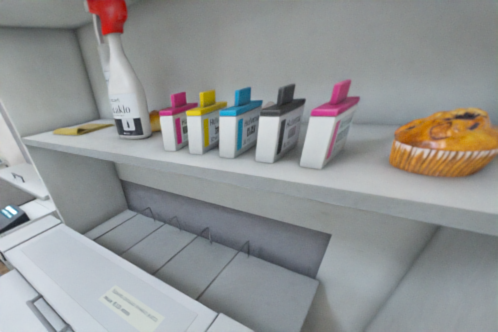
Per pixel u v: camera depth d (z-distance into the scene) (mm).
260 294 666
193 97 639
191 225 982
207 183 774
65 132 703
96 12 436
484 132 213
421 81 371
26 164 1629
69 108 851
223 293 683
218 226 879
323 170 283
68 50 791
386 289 583
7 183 1403
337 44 408
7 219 924
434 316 343
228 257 811
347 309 688
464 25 321
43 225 797
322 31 412
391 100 403
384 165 275
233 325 411
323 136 265
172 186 896
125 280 538
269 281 702
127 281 535
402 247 511
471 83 342
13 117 732
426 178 238
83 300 502
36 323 550
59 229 769
